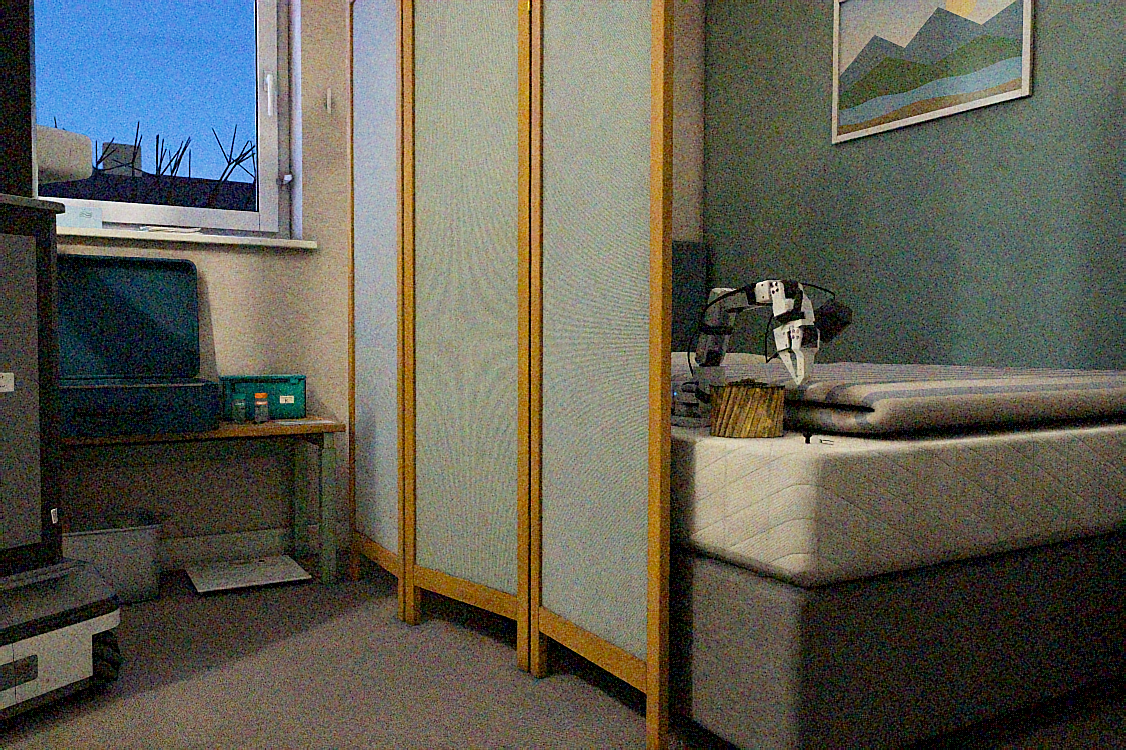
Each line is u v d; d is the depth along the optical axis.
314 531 2.890
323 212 2.881
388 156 2.263
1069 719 1.644
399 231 2.175
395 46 2.204
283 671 1.870
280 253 2.820
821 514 1.277
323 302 2.892
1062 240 2.354
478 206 1.961
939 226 2.677
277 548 2.834
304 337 2.866
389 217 2.264
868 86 2.890
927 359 2.721
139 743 1.534
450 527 2.063
